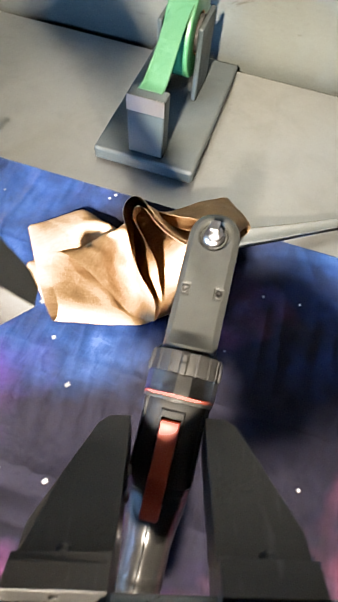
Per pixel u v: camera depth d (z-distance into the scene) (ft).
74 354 1.153
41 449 1.030
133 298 1.198
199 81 1.573
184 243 1.068
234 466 0.608
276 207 1.459
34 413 1.071
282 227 1.323
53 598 0.442
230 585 0.447
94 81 1.728
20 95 1.658
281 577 0.456
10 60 1.760
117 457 0.612
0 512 0.961
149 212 1.163
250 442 1.069
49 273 1.222
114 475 0.585
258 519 0.538
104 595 0.437
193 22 1.356
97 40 1.866
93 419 1.073
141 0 1.750
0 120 1.583
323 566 0.945
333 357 1.195
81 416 1.075
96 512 0.536
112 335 1.187
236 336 1.208
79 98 1.671
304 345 1.206
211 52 1.838
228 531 0.522
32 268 1.240
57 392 1.101
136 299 1.196
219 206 1.221
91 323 1.122
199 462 1.039
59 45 1.831
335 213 1.462
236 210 1.244
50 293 1.180
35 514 0.531
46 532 0.511
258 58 1.797
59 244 1.264
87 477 0.581
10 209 1.379
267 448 1.065
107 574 0.450
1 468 1.002
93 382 1.119
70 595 0.437
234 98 1.730
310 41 1.679
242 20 1.693
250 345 1.198
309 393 1.141
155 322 1.215
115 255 1.234
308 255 1.364
